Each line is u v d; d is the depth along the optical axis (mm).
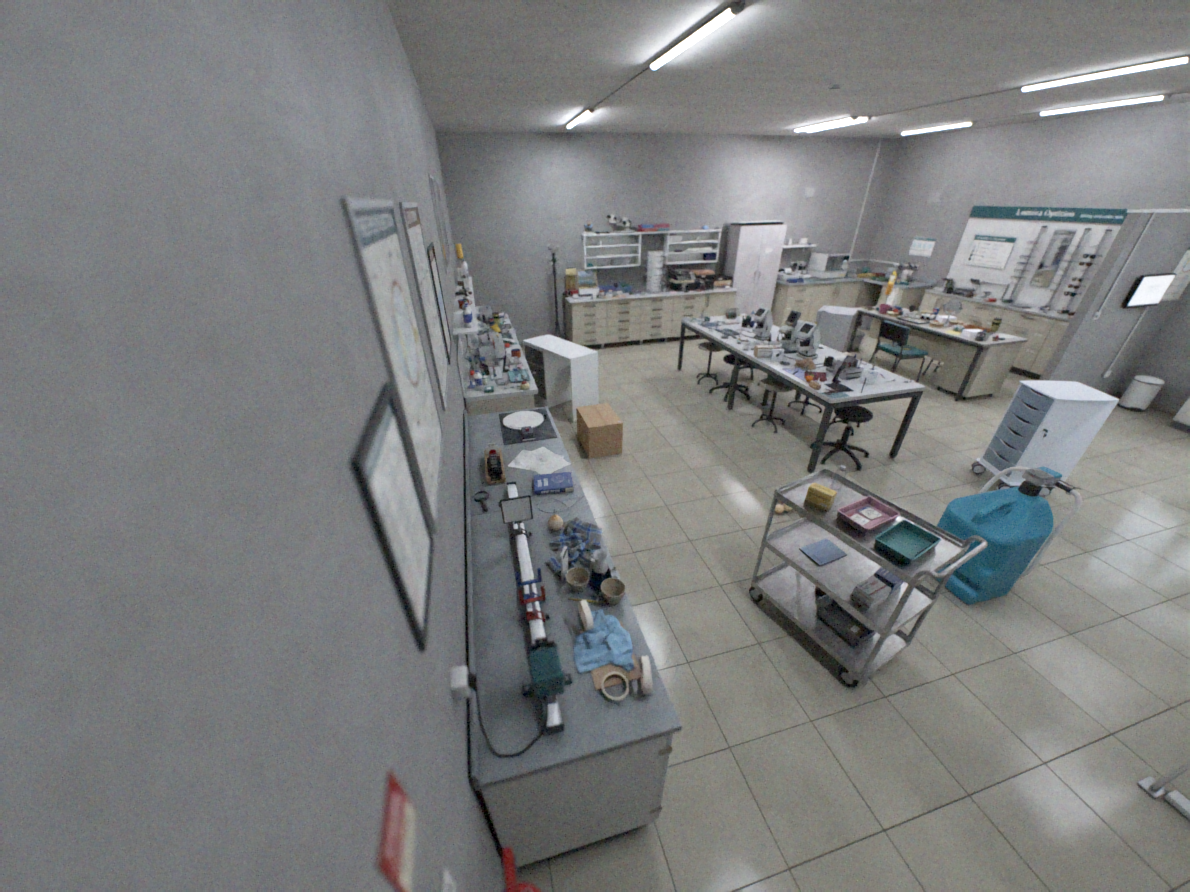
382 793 564
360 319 810
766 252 7482
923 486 3790
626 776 1428
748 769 1945
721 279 7539
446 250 4291
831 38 2655
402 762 663
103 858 203
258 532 378
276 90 560
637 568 3028
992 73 3438
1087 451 4236
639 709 1367
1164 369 4906
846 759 1968
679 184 6958
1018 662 2348
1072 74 3449
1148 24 2395
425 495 1153
